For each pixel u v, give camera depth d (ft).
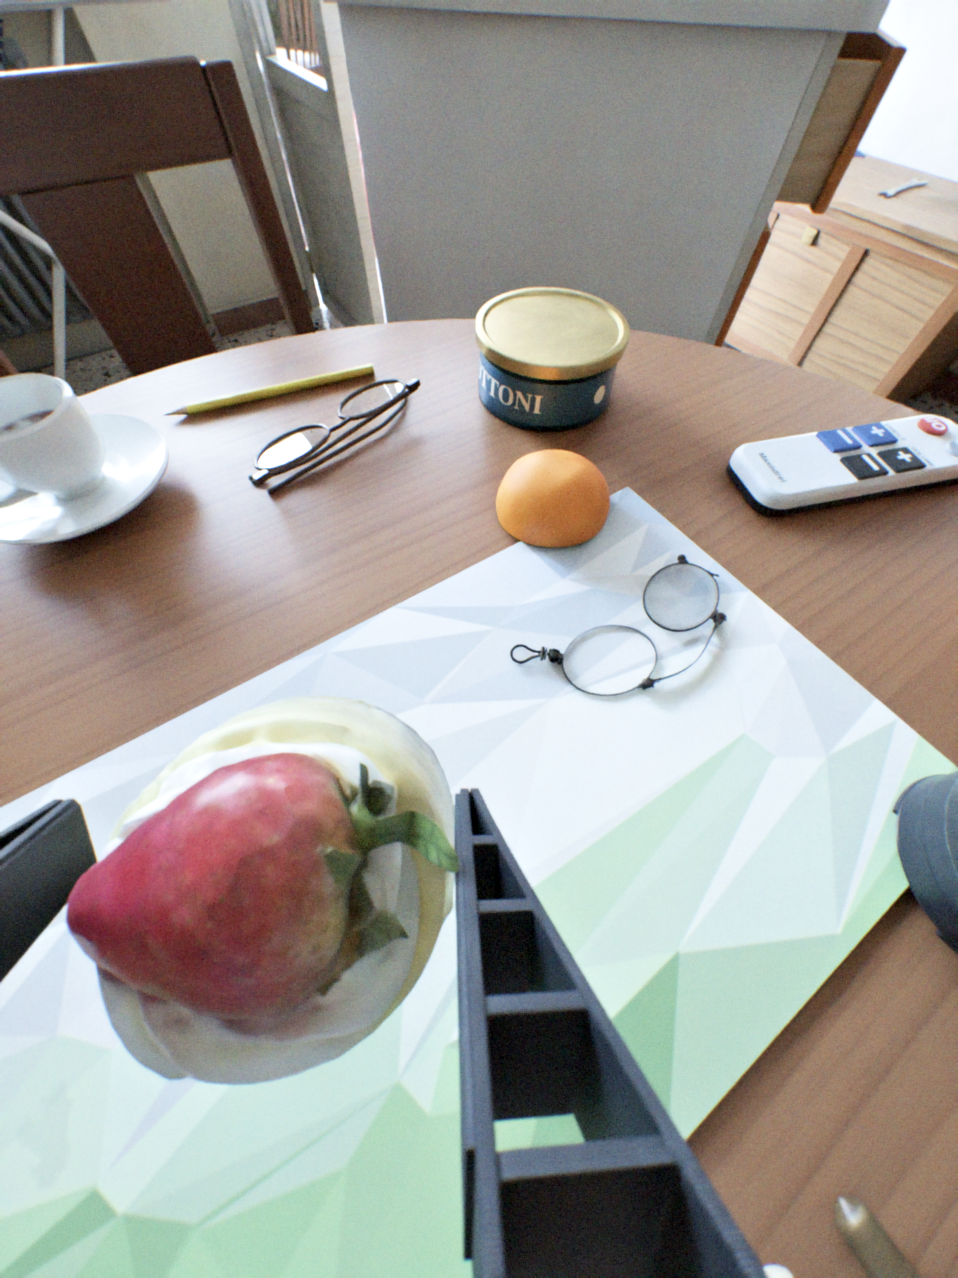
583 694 0.751
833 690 0.760
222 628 0.818
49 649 0.791
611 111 2.002
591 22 1.817
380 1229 0.453
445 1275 0.439
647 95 1.943
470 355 1.287
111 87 1.571
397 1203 0.462
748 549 0.929
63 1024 0.530
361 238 4.487
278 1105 0.498
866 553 0.928
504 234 2.442
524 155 2.173
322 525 0.948
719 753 0.703
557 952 0.207
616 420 1.142
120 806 0.653
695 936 0.582
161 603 0.843
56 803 0.295
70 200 1.688
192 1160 0.476
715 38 1.789
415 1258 0.444
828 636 0.825
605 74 1.919
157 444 0.986
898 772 0.692
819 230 4.468
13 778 0.680
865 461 0.971
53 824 0.280
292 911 0.230
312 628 0.820
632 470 1.048
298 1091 0.504
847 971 0.572
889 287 4.244
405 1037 0.528
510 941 0.233
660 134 2.029
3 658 0.781
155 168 1.741
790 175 2.131
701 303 2.520
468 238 2.489
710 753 0.703
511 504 0.892
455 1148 0.483
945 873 0.551
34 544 0.846
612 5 1.742
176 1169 0.472
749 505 0.994
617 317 1.082
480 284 2.662
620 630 0.815
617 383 1.225
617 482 1.026
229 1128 0.488
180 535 0.929
